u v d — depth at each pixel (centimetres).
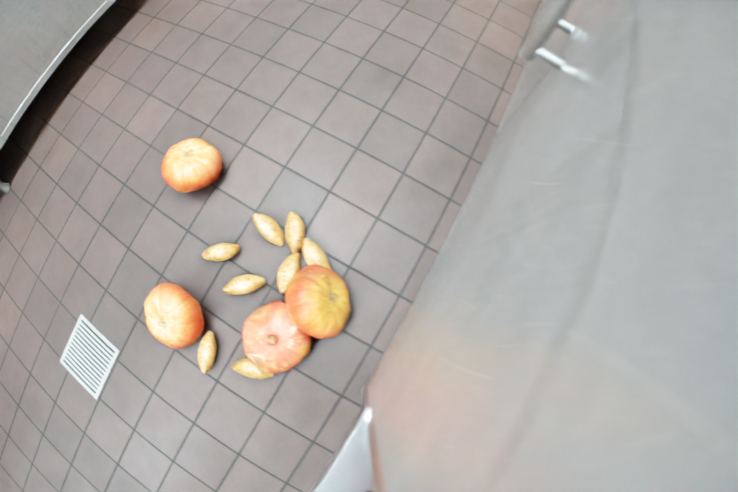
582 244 17.1
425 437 22.9
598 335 11.6
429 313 46.2
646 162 13.2
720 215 7.6
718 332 6.2
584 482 7.8
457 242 54.2
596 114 22.4
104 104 103.1
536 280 20.8
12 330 84.2
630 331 9.9
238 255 91.2
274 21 110.0
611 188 16.4
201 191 95.3
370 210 94.2
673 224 9.9
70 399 80.1
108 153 98.5
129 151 98.5
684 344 7.2
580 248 17.1
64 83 106.4
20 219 93.3
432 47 107.3
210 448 79.0
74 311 86.6
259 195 95.0
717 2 9.8
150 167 97.2
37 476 72.7
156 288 78.0
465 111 101.5
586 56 30.2
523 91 61.6
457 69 105.3
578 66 31.8
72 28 88.1
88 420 79.0
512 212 33.5
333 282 80.3
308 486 77.2
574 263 17.0
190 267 90.3
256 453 79.1
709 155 8.9
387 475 24.5
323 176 96.3
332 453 79.5
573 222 19.4
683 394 6.4
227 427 80.6
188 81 104.3
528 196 30.8
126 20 113.1
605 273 13.2
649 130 13.8
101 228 92.7
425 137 99.2
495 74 105.2
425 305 51.8
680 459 5.3
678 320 7.9
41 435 76.4
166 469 76.9
